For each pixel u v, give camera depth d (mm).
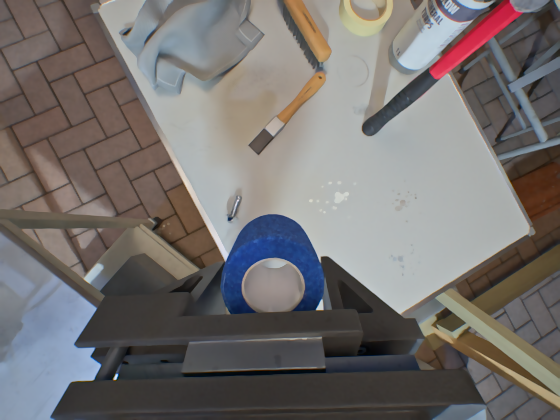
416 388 55
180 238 1098
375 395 55
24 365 361
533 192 1256
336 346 72
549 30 1361
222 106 440
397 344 89
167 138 427
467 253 475
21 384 359
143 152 1097
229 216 410
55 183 1053
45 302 368
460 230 476
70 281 383
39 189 1044
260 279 138
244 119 443
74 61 1088
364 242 454
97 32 1104
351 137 463
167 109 430
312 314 71
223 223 429
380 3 473
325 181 453
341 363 67
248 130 443
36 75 1068
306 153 452
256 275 138
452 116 488
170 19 367
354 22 453
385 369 65
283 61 457
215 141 436
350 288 107
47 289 370
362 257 452
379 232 458
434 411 56
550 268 1066
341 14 466
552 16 1370
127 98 1103
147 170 1095
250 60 450
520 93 636
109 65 1102
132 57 428
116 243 859
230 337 68
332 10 473
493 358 852
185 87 435
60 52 1084
